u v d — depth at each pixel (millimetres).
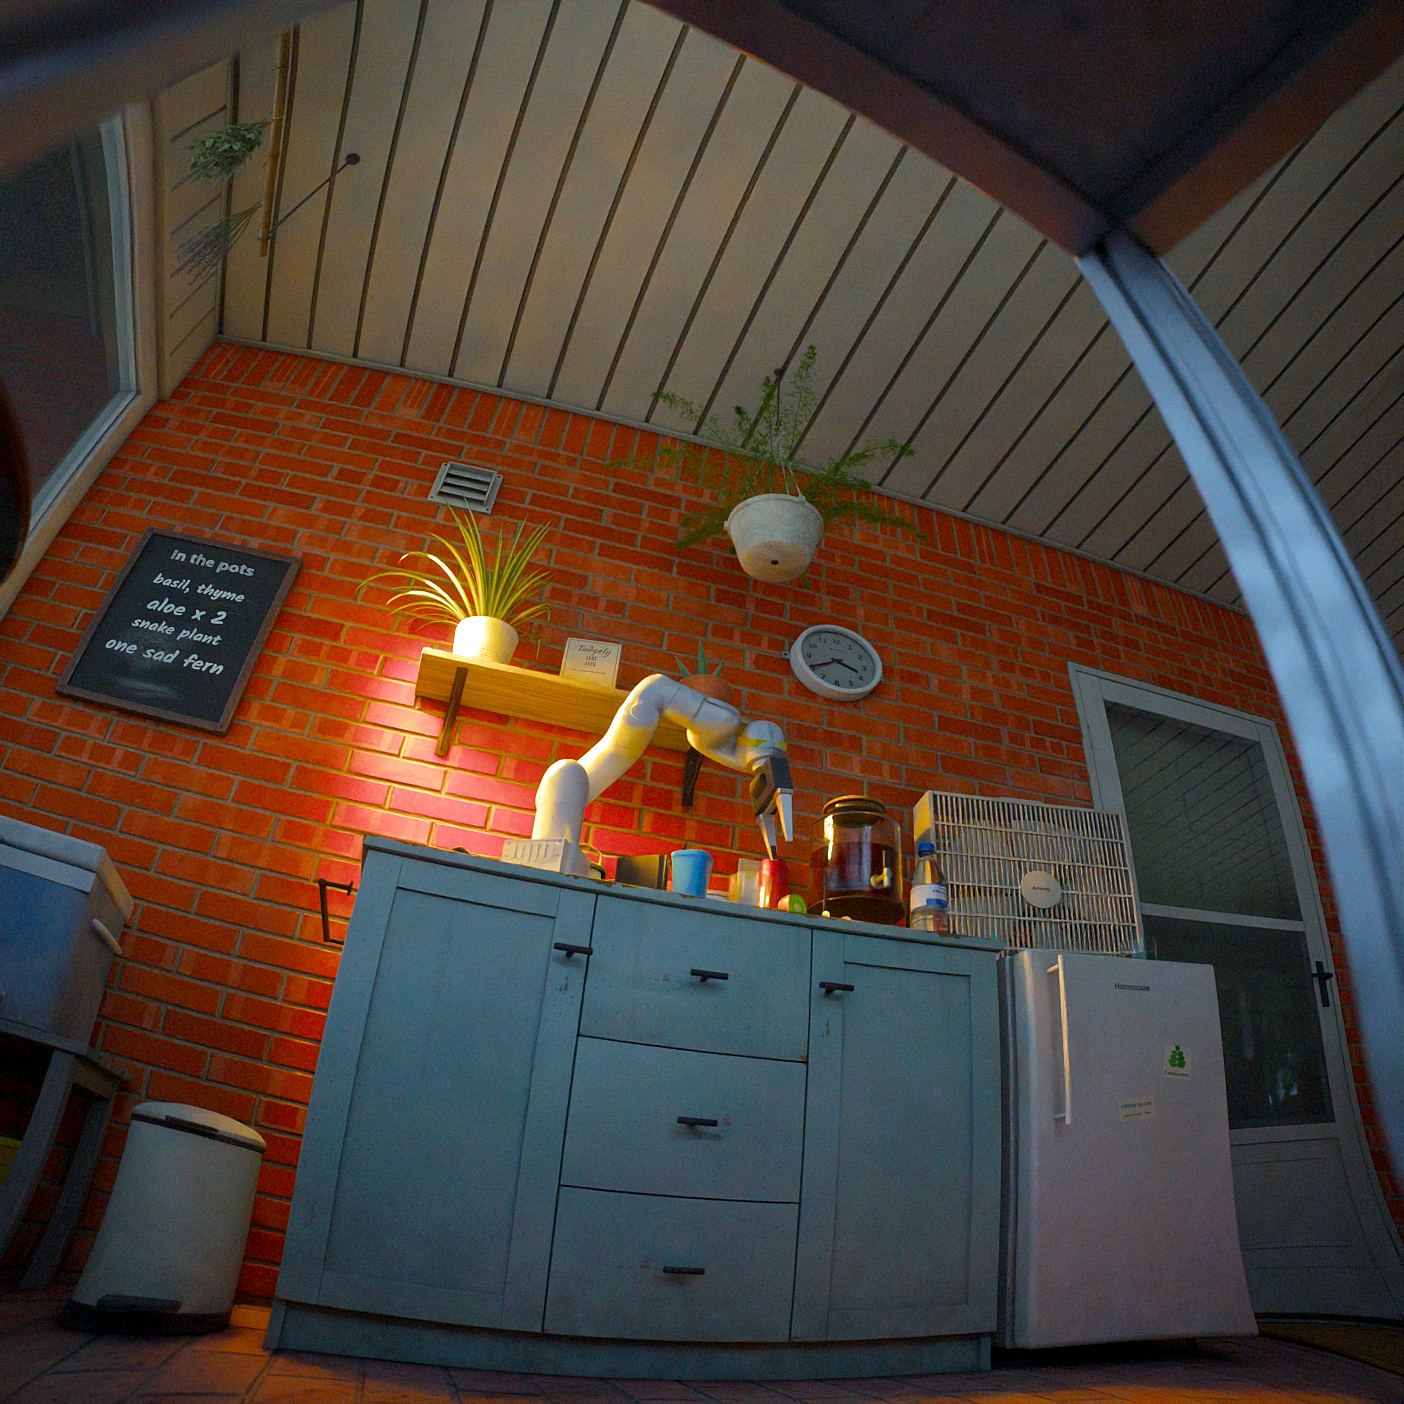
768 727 1884
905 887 2222
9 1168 1092
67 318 1787
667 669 2404
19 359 1653
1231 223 2099
